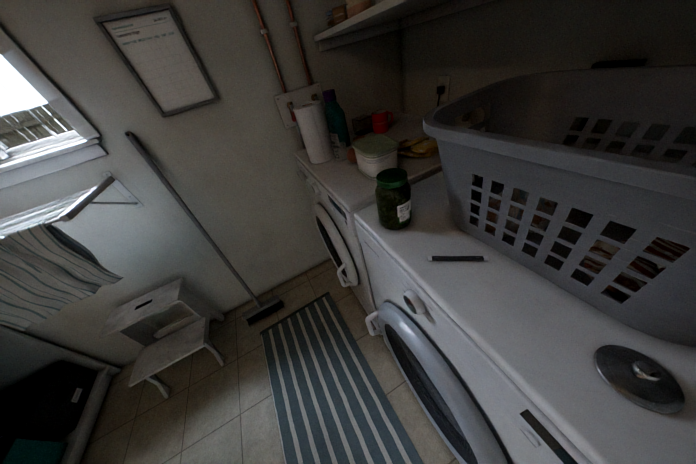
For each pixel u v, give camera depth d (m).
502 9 0.755
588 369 0.267
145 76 0.845
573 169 0.221
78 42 0.744
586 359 0.275
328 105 0.950
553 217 0.287
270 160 1.222
